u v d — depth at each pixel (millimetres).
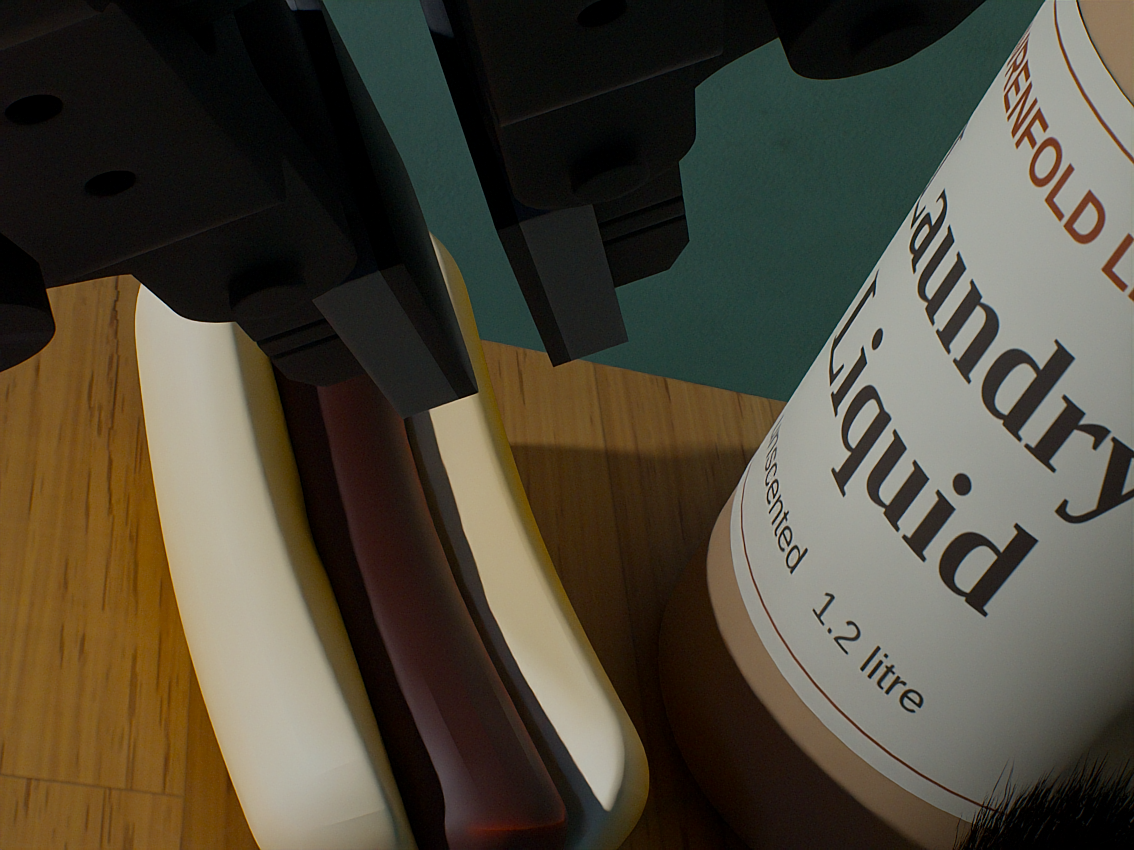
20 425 355
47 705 317
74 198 93
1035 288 270
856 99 901
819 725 322
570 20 92
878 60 117
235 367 323
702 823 350
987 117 287
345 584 311
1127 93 254
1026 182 271
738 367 1023
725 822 352
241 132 97
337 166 126
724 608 340
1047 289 268
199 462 317
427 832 278
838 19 113
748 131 908
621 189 123
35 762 310
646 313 988
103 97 85
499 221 130
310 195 113
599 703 297
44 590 332
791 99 897
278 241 118
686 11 95
